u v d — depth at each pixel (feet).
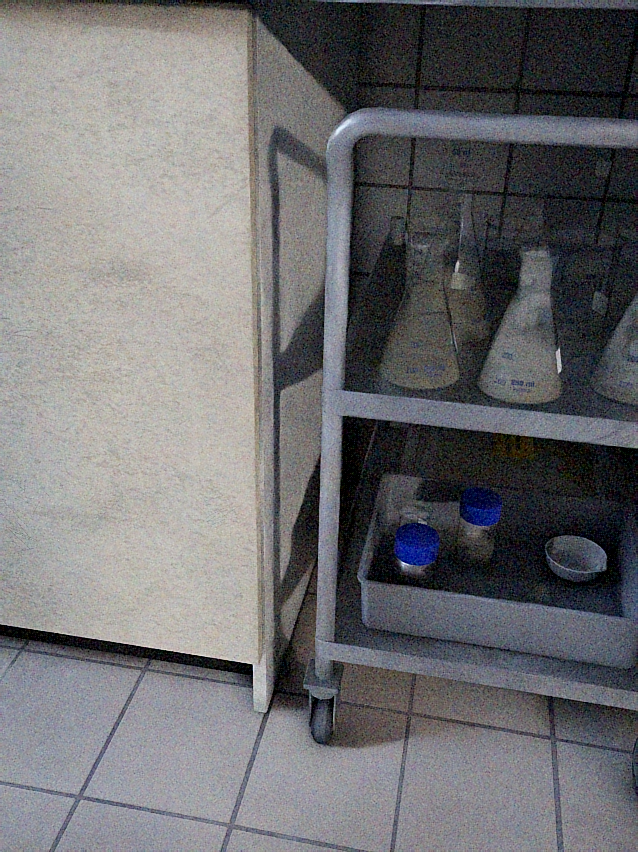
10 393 3.042
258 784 3.372
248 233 2.576
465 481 3.844
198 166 2.507
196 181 2.530
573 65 4.007
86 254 2.717
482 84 4.120
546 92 4.088
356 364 2.991
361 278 4.712
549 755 3.529
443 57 4.096
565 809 3.310
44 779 3.376
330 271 2.498
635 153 4.137
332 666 3.305
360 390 2.811
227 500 3.085
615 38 3.923
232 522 3.129
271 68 2.548
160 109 2.449
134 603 3.429
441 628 3.266
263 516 3.171
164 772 3.412
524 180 4.294
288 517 3.667
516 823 3.251
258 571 3.239
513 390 2.713
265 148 2.582
